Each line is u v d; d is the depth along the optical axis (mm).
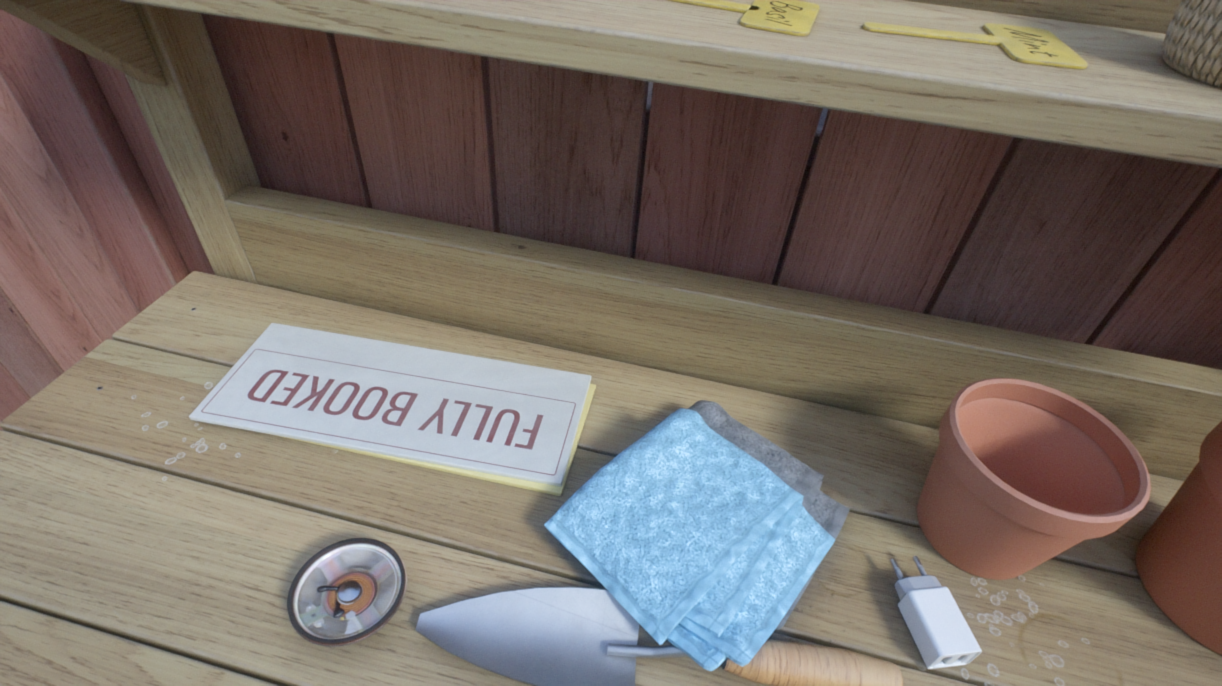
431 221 633
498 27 320
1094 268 549
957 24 354
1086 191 509
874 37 326
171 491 506
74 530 477
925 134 510
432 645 431
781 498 474
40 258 902
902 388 589
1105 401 545
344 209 639
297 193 708
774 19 332
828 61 296
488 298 639
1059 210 524
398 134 628
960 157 515
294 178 695
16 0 437
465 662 424
